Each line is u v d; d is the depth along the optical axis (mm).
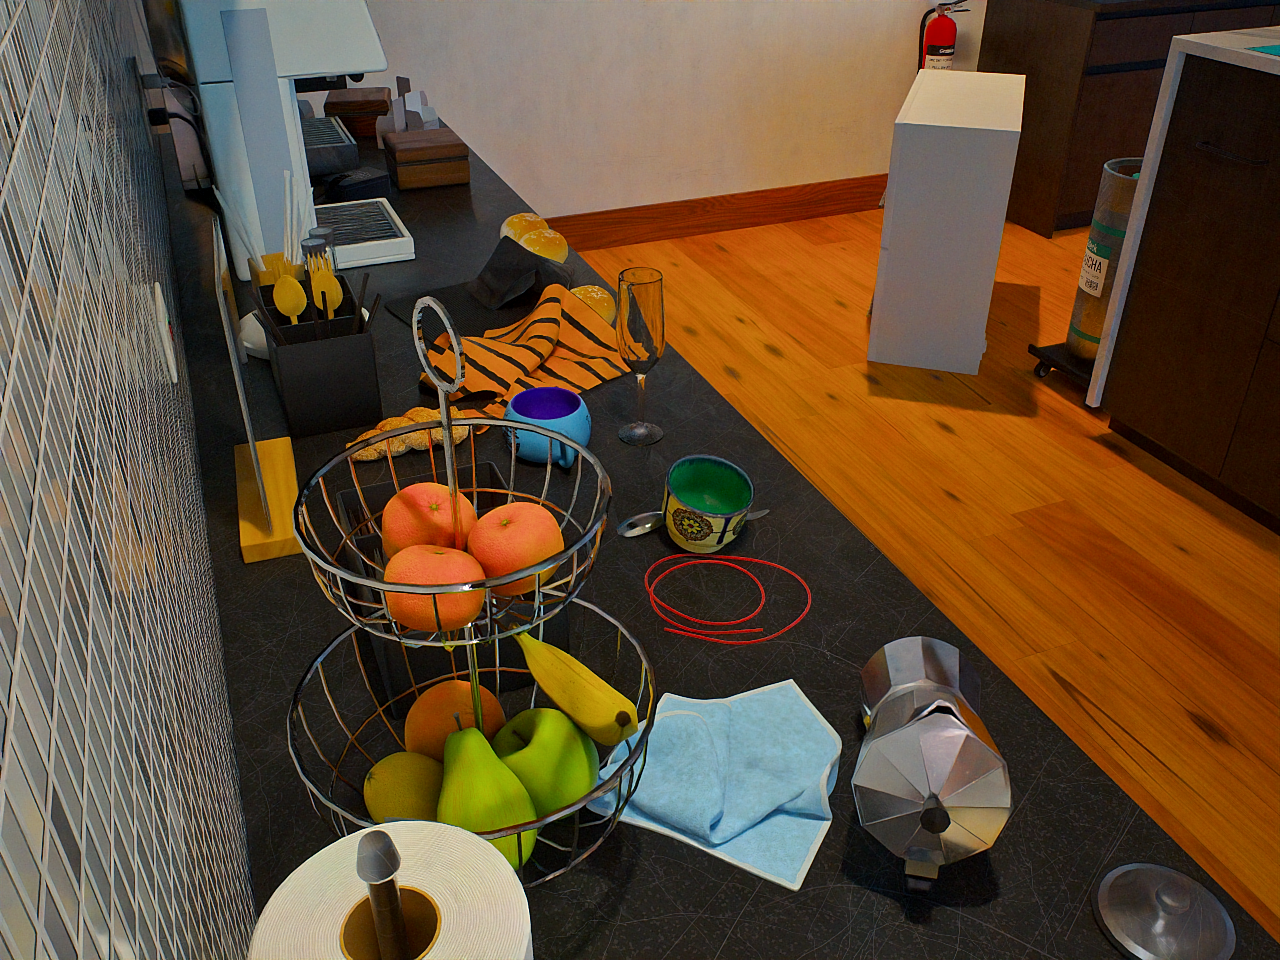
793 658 1035
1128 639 2381
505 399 1466
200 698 733
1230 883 1847
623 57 4118
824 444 3103
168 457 896
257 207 1788
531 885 718
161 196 1993
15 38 524
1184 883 809
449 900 471
